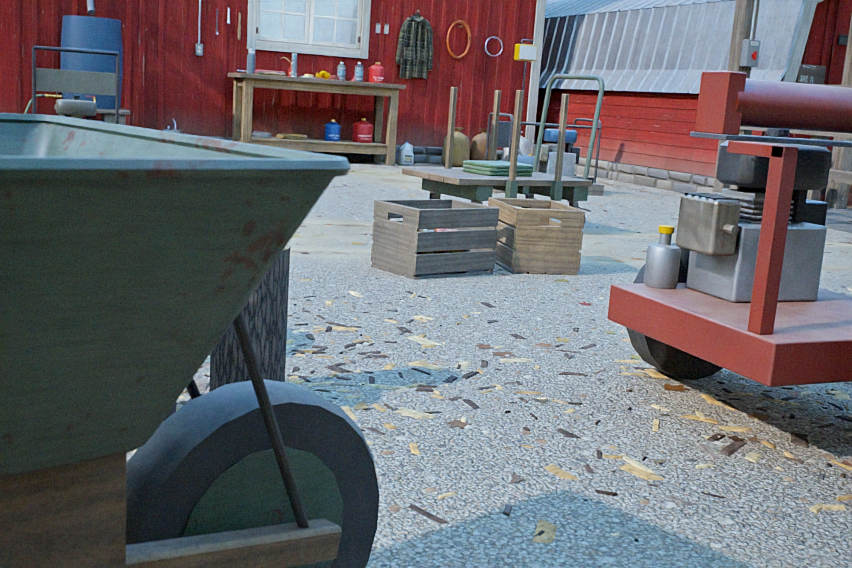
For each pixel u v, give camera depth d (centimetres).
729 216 240.0
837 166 894.6
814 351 210.9
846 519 191.5
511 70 1180.2
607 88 1118.0
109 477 91.4
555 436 228.2
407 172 589.9
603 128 1128.7
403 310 351.5
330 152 1110.6
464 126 1171.9
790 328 221.1
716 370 288.4
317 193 83.3
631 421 243.1
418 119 1147.7
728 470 213.8
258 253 82.9
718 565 168.0
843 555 175.3
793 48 875.0
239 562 111.1
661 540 176.3
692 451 224.4
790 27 881.4
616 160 1093.3
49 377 76.9
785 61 880.4
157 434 115.0
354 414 233.8
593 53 1174.7
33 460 81.1
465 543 169.8
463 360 289.4
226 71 1052.7
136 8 1005.6
